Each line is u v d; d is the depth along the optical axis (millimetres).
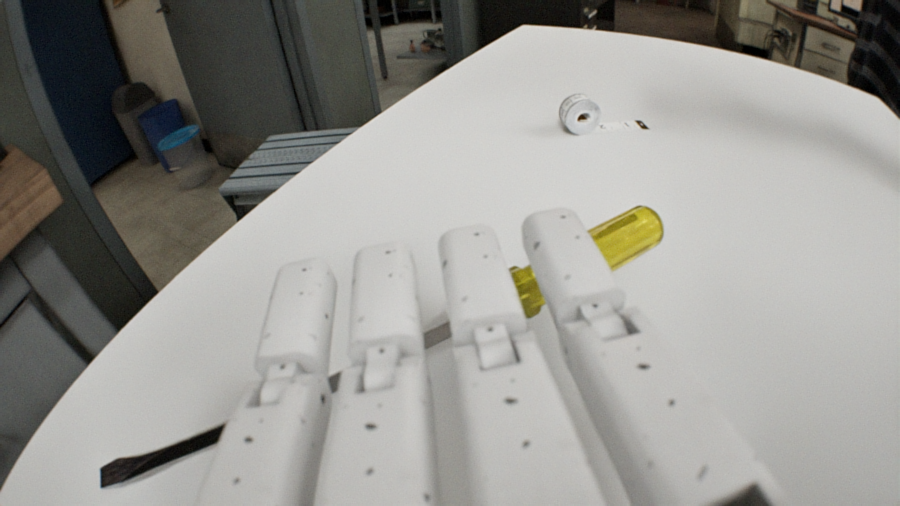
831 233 215
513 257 226
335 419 55
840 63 1682
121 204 2020
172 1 1443
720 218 237
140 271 989
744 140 319
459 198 275
